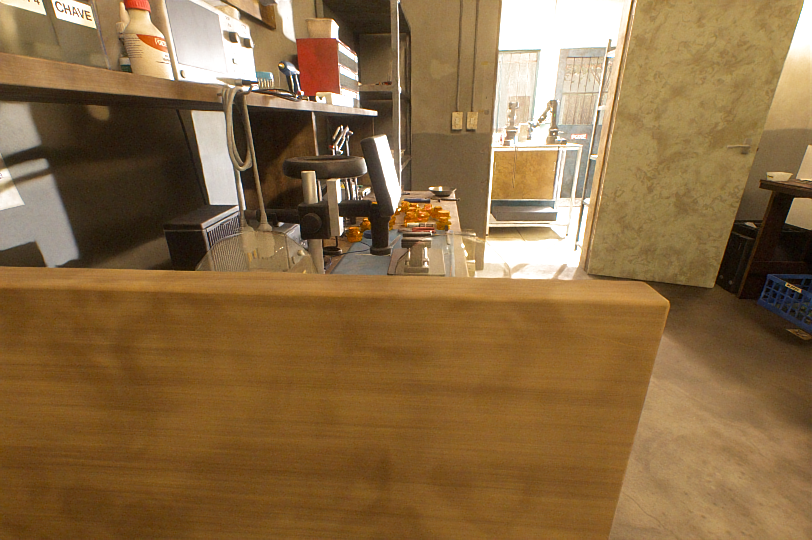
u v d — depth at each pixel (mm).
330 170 810
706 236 2827
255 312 131
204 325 135
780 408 1732
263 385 143
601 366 128
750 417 1680
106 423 156
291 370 139
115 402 151
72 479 170
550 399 134
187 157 975
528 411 137
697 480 1390
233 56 784
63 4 422
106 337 140
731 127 2569
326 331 132
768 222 2561
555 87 5780
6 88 329
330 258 1064
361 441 149
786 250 2727
